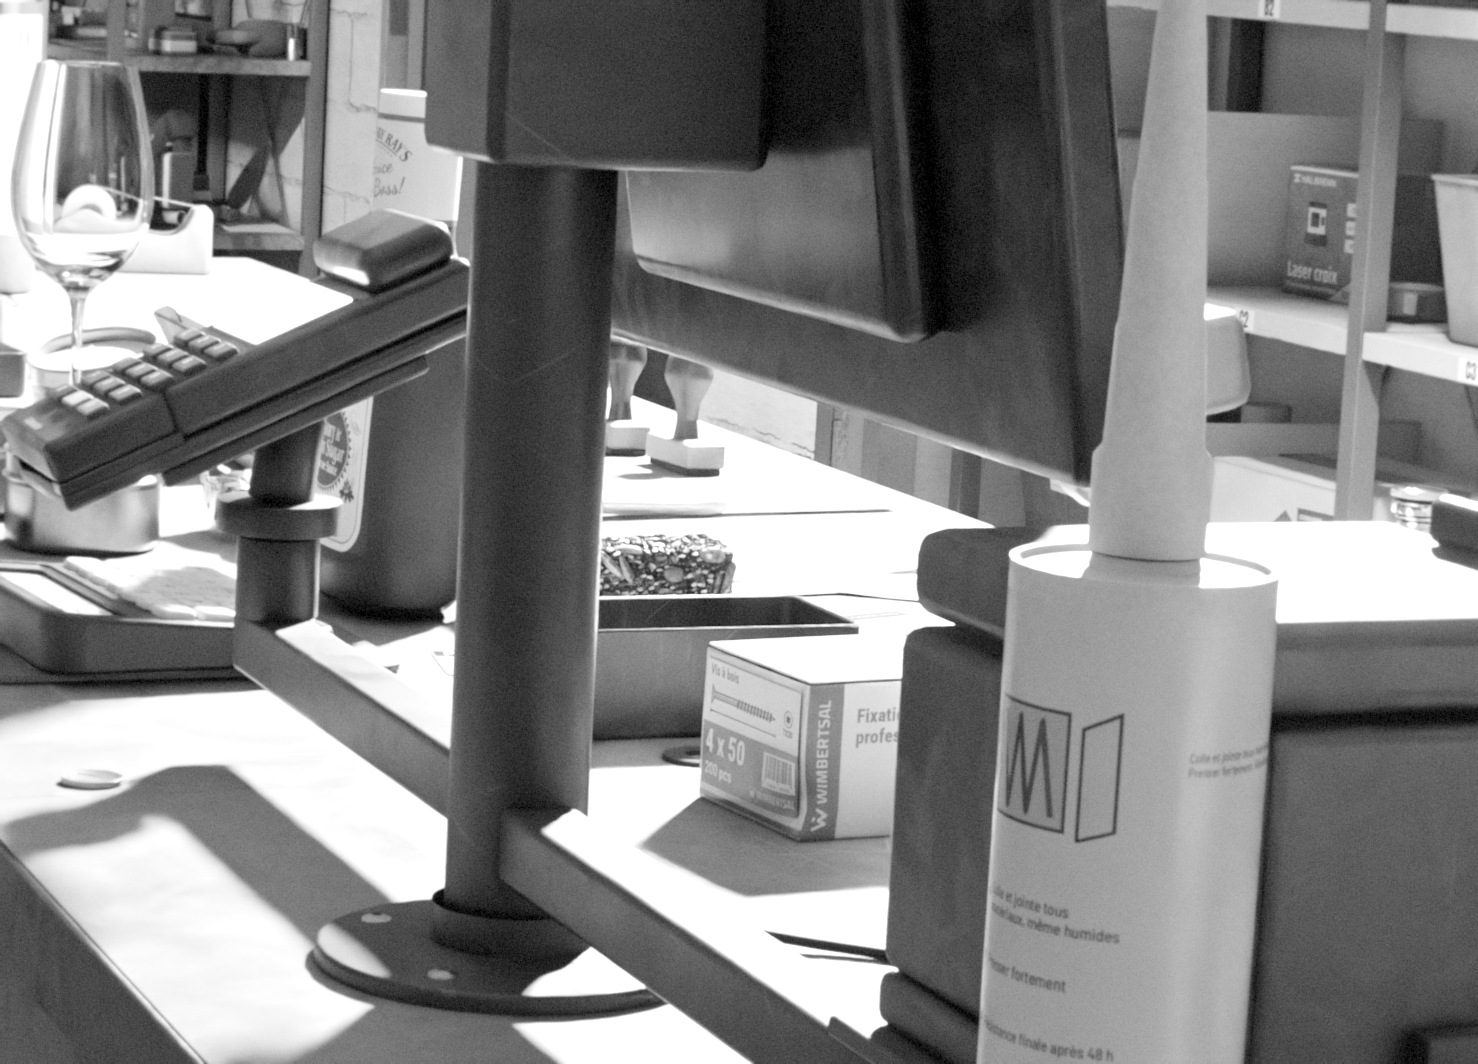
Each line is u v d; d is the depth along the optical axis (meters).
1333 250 4.469
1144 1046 0.708
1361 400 4.147
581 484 1.213
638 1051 1.162
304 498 1.515
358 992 1.209
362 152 8.680
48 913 1.297
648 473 2.366
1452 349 4.007
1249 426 4.653
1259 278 4.625
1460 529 0.961
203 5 9.691
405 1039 1.161
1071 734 0.703
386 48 8.490
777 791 1.447
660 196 1.306
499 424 1.206
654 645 1.595
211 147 9.677
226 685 1.667
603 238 1.205
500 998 1.192
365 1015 1.184
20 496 1.968
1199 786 0.702
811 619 1.674
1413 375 4.779
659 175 1.303
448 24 1.204
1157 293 0.703
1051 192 1.076
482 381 1.209
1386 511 4.254
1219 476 4.494
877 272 1.152
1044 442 1.105
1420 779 0.871
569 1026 1.184
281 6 9.253
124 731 1.565
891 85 1.133
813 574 2.011
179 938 1.260
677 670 1.601
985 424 1.140
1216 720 0.701
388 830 1.422
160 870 1.346
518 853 1.209
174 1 8.968
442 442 1.813
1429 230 4.445
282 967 1.232
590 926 1.153
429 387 1.807
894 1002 0.971
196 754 1.530
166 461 1.463
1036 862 0.710
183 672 1.671
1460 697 0.872
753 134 1.199
